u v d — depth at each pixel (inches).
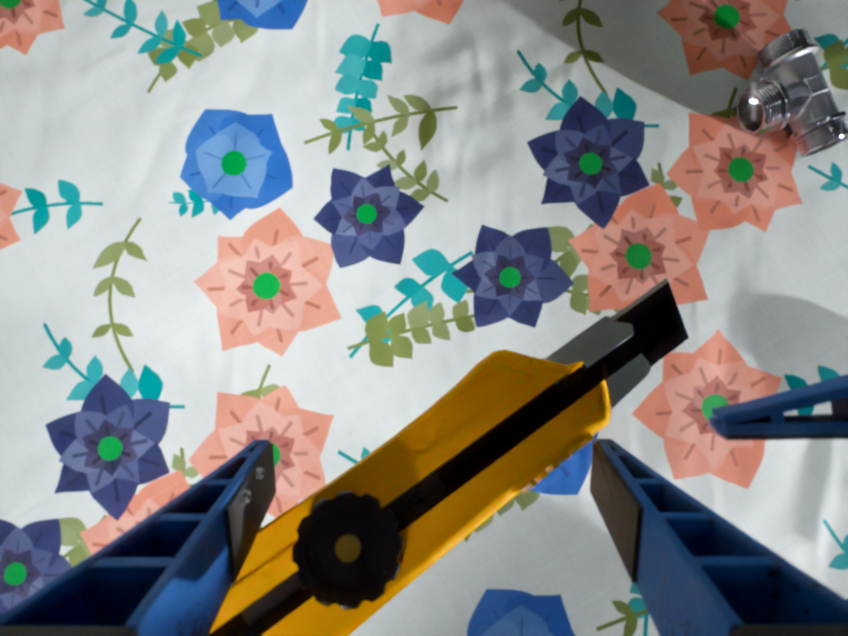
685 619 3.84
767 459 15.72
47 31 17.04
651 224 16.40
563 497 15.63
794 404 4.12
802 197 16.47
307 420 15.86
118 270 16.30
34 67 16.92
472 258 16.31
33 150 16.66
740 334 16.07
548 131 16.69
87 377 15.99
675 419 15.84
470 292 16.21
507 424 6.16
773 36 16.98
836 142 16.08
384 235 16.38
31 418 15.88
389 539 5.06
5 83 16.88
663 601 4.21
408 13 17.07
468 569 15.44
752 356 16.01
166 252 16.35
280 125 16.73
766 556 3.91
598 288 16.22
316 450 15.77
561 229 16.39
